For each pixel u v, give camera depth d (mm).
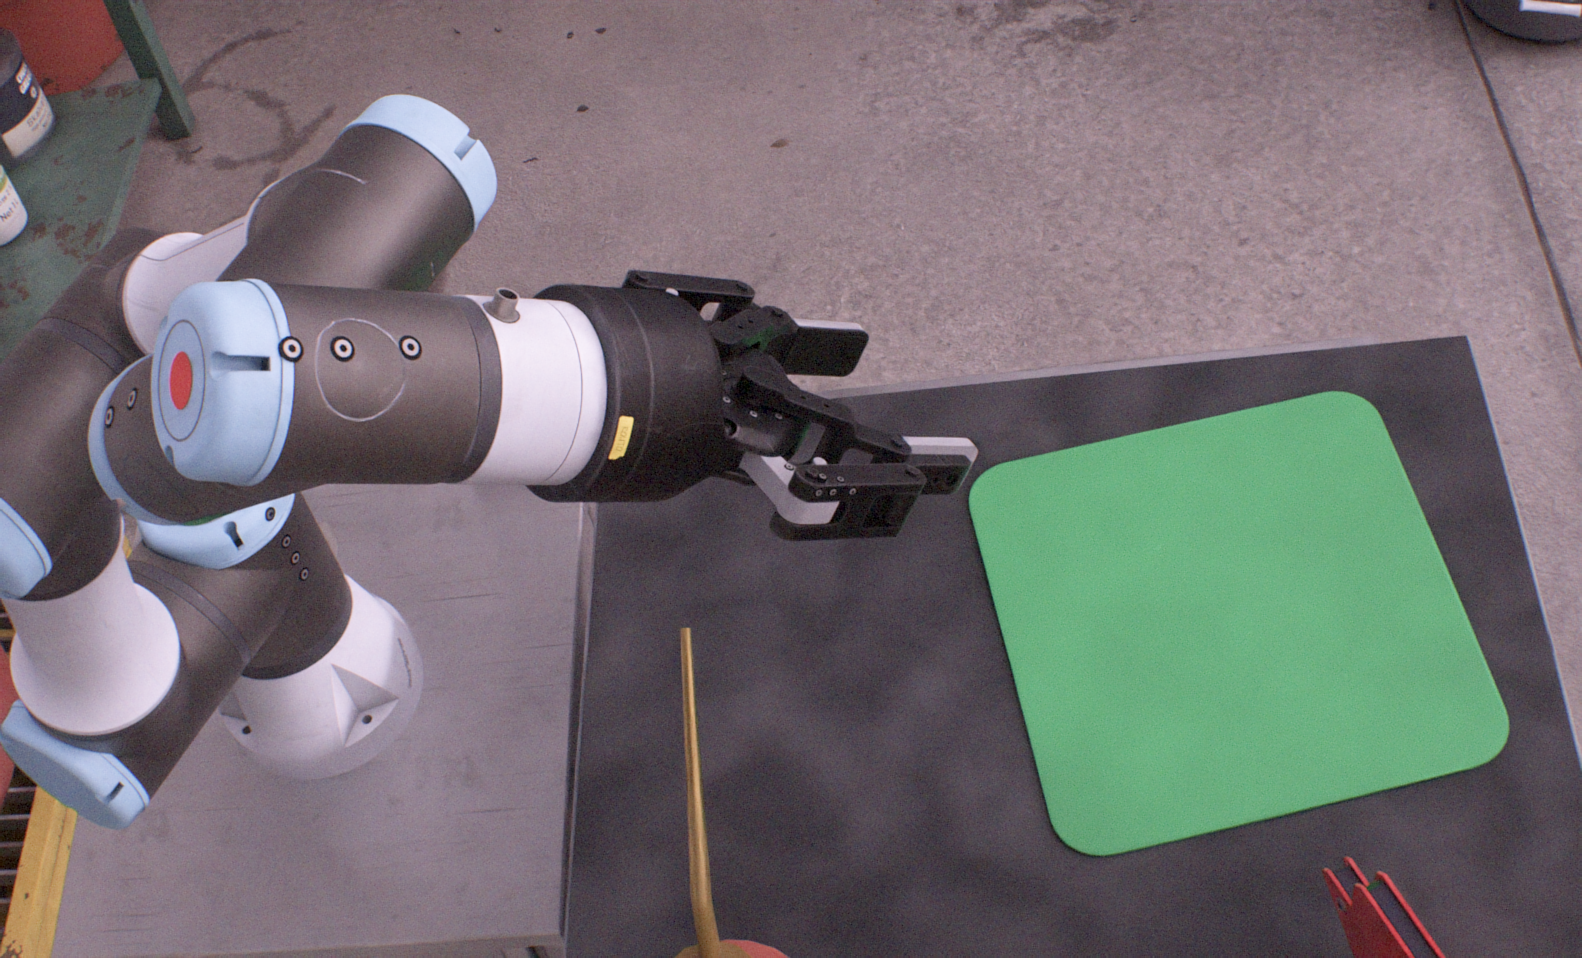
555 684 1233
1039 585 1094
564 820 1171
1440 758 984
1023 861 992
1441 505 1084
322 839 1188
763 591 1125
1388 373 1149
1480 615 1035
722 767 1057
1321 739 1004
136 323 864
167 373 626
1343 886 892
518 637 1261
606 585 1146
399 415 632
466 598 1287
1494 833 954
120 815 1044
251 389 600
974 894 985
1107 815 998
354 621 1191
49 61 3075
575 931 1008
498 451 662
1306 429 1131
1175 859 978
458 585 1295
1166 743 1019
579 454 683
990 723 1047
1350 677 1024
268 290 618
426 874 1161
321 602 1153
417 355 636
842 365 829
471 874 1156
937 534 1130
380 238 731
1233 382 1164
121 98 2887
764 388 728
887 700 1066
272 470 620
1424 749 989
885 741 1050
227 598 1087
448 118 760
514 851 1162
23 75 2782
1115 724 1031
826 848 1016
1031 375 1238
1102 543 1105
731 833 1030
